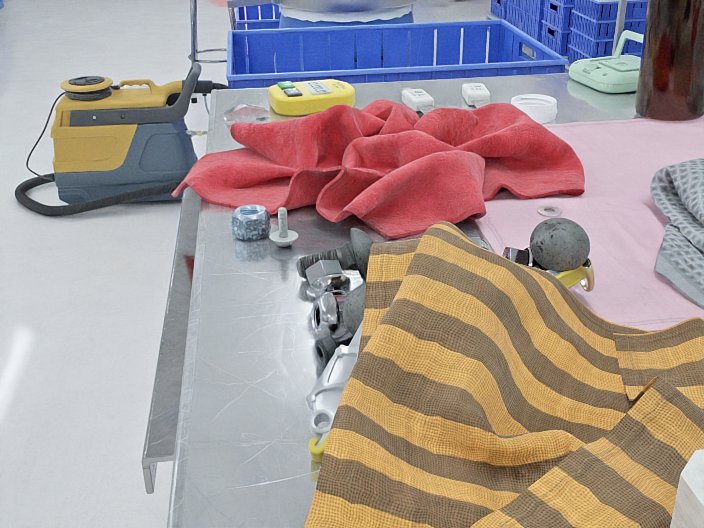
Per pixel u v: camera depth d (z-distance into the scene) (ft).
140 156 8.583
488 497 1.020
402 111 2.044
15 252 7.843
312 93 2.569
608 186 1.979
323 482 0.950
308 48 5.872
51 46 16.082
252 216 1.721
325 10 6.529
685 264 1.563
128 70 14.279
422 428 1.097
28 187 9.181
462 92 2.714
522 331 1.234
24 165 10.016
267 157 2.184
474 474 1.064
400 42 5.934
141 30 17.423
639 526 0.941
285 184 2.012
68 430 5.418
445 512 0.973
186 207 2.350
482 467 1.072
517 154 2.003
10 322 6.676
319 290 1.439
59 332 6.524
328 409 1.138
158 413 1.490
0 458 5.184
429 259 1.217
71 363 6.125
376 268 1.252
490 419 1.113
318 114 2.010
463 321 1.150
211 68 14.340
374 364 1.112
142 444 5.275
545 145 1.983
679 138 2.285
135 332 6.503
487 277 1.220
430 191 1.805
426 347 1.134
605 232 1.746
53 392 5.802
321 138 2.046
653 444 1.052
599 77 2.724
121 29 17.540
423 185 1.802
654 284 1.537
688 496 0.833
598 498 0.975
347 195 1.855
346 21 6.599
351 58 5.941
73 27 17.781
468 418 1.068
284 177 2.038
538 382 1.220
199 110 12.039
